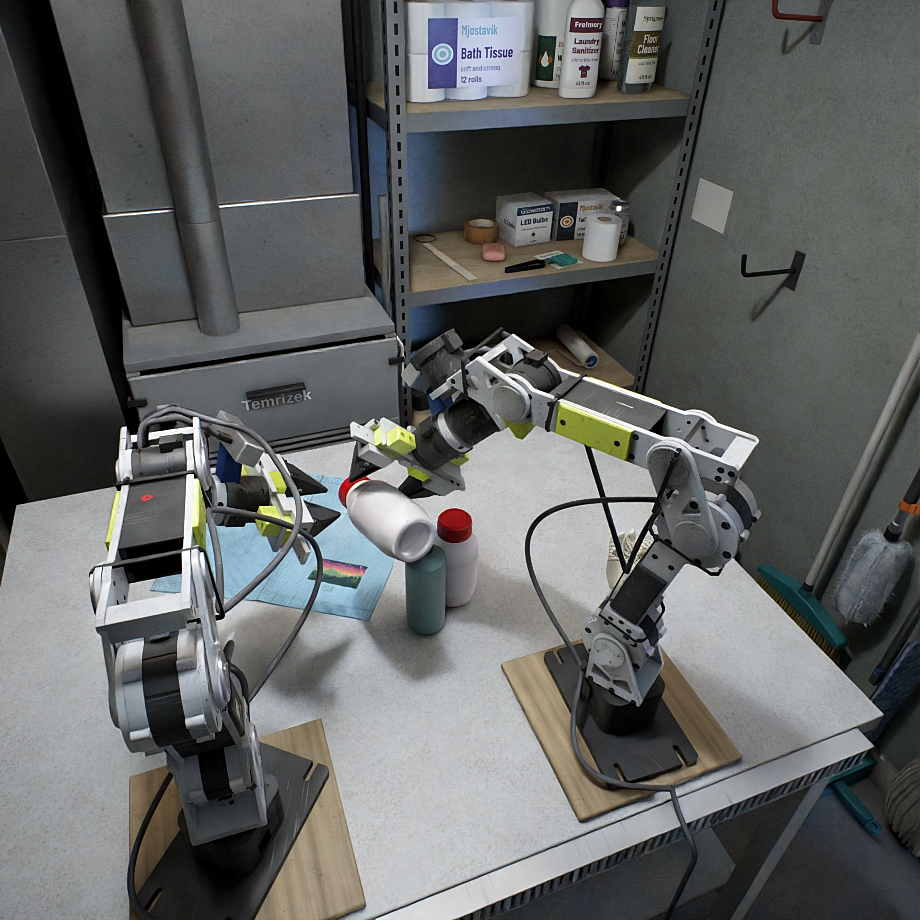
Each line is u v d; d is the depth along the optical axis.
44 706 0.962
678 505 0.698
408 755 0.916
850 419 1.631
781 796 0.929
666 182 2.064
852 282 1.555
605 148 2.249
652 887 1.352
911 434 1.496
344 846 0.812
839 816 1.706
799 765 0.922
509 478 1.392
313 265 1.535
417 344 2.424
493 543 1.241
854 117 1.473
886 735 1.720
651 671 0.914
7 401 1.362
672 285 2.132
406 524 0.846
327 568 1.179
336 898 0.769
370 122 1.963
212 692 0.550
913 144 1.370
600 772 0.890
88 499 1.311
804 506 1.816
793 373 1.762
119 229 1.355
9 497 2.193
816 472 1.757
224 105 1.312
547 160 2.220
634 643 0.840
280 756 0.888
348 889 0.776
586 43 1.689
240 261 1.473
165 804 0.847
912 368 1.380
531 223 2.091
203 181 1.275
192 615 0.516
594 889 1.346
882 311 1.501
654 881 1.361
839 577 1.756
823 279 1.623
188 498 0.632
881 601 1.559
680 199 1.966
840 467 1.685
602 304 2.517
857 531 1.677
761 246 1.776
